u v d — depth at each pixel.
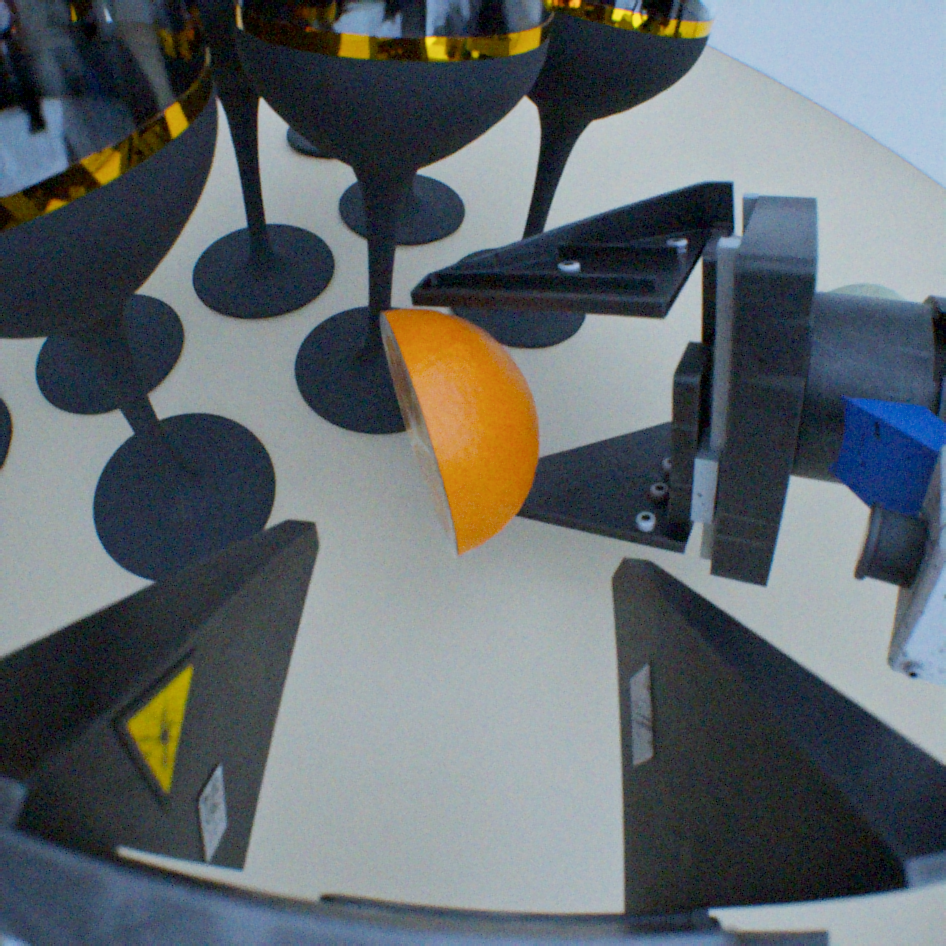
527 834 0.171
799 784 0.051
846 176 0.483
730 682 0.071
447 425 0.138
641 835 0.088
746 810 0.059
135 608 0.069
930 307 0.127
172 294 0.281
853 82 0.550
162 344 0.257
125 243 0.091
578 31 0.154
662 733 0.089
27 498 0.211
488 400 0.143
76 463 0.223
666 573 0.117
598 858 0.168
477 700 0.194
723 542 0.158
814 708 0.061
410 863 0.162
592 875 0.164
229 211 0.323
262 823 0.163
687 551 0.236
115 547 0.202
